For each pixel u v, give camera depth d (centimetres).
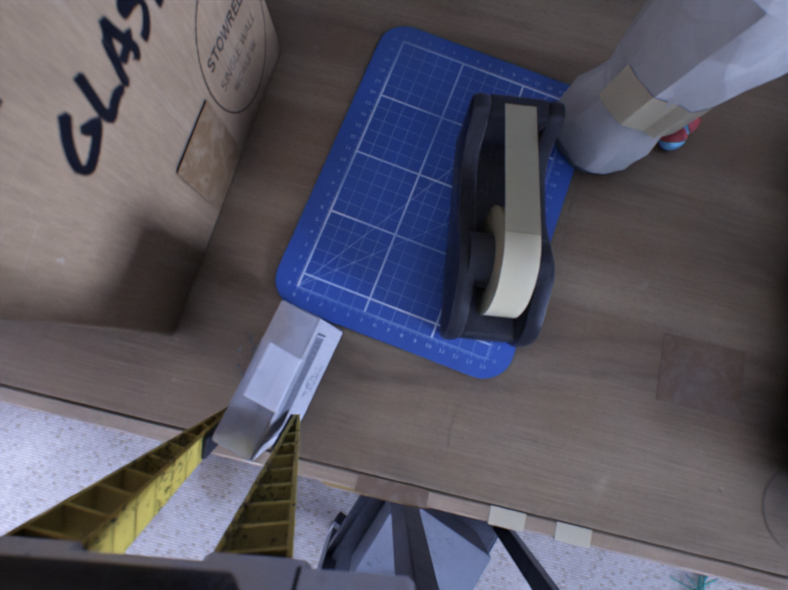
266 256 25.9
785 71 16.5
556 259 26.7
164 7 16.8
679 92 18.5
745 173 28.3
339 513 102.5
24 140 12.7
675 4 16.3
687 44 16.5
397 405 24.8
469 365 25.1
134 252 19.2
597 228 27.2
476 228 24.2
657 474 24.7
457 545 75.3
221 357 24.8
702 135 28.7
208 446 15.3
